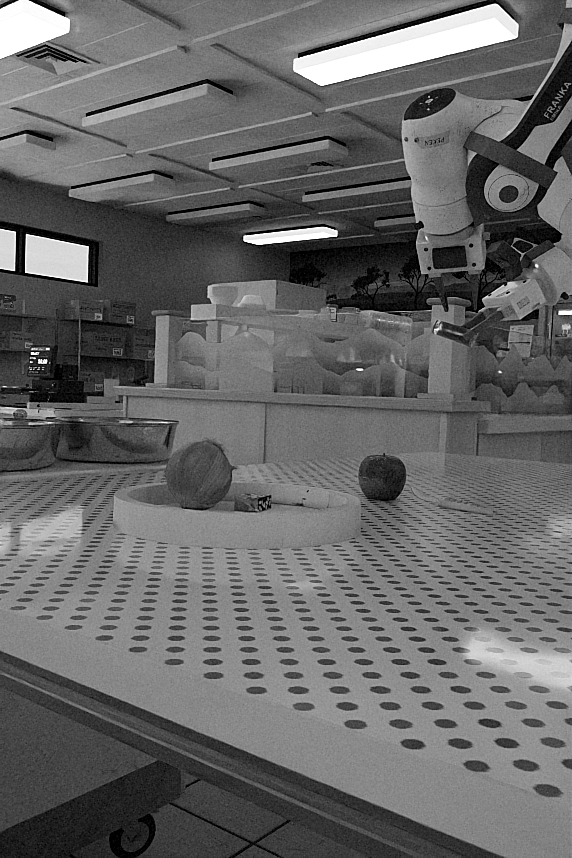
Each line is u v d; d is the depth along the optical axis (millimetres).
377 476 1246
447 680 477
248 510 1031
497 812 355
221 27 4383
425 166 1077
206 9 4180
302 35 4444
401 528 1010
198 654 506
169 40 4573
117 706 531
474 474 1748
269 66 4889
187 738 491
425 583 720
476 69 4817
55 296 8429
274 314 4522
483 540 947
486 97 5259
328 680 469
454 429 2918
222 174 7025
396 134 6079
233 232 10161
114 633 542
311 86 5186
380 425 3038
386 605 640
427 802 377
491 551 881
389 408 2967
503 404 3459
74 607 601
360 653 520
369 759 396
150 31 4465
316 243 10703
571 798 341
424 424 2924
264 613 604
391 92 5236
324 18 4232
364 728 404
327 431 3187
